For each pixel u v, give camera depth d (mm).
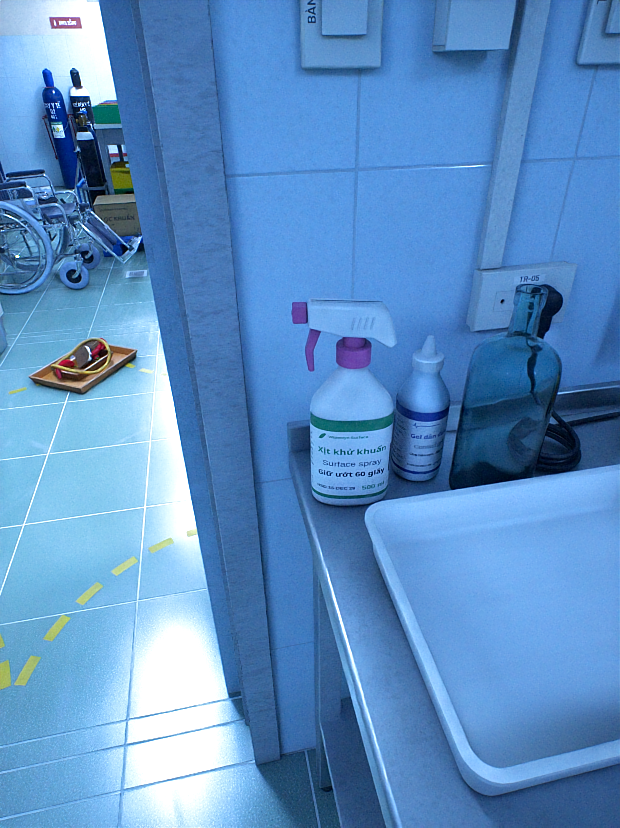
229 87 484
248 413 679
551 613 470
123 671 1356
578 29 516
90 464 2064
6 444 2181
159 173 580
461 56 508
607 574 504
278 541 817
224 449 689
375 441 540
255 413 681
